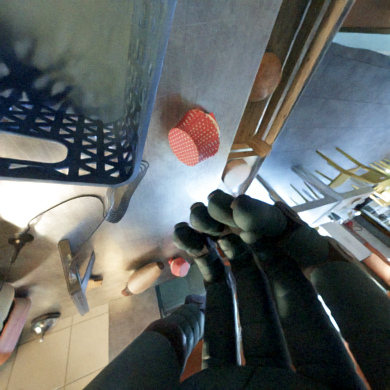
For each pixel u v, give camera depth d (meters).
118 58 0.147
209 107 0.219
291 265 0.063
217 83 0.200
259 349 0.055
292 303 0.053
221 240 0.085
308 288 0.056
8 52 0.123
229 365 0.060
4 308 0.307
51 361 0.646
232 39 0.172
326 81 1.407
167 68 0.171
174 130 0.185
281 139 1.763
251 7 0.159
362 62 1.396
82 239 0.329
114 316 0.688
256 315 0.063
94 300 0.633
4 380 0.597
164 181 0.291
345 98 1.650
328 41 0.364
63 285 0.447
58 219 0.268
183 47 0.163
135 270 0.556
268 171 2.151
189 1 0.141
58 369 0.634
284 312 0.054
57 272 0.387
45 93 0.147
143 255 0.490
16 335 0.365
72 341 0.694
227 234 0.084
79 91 0.154
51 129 0.135
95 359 0.667
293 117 1.584
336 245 0.051
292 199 3.102
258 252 0.072
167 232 0.437
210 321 0.073
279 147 1.855
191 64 0.176
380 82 1.662
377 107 1.968
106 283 0.548
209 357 0.063
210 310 0.077
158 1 0.078
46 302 0.488
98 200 0.269
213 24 0.158
